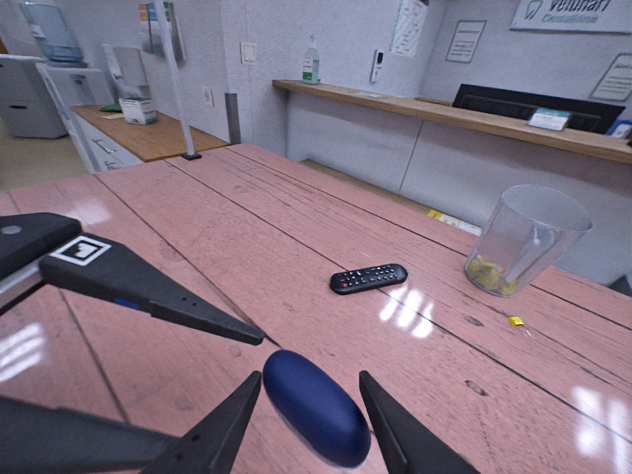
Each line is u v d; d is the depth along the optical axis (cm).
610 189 72.3
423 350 41.4
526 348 43.7
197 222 64.5
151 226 61.2
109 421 9.1
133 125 134.3
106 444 8.6
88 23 181.8
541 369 40.7
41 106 289.5
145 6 122.6
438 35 256.4
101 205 66.4
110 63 151.1
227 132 124.1
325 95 108.1
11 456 7.7
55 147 291.2
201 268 51.4
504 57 231.9
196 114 136.3
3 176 225.6
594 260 81.1
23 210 61.3
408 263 59.5
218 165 96.6
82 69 173.1
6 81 271.4
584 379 40.1
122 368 34.6
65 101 173.1
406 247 64.8
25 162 252.4
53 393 31.4
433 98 282.5
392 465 7.6
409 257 61.4
